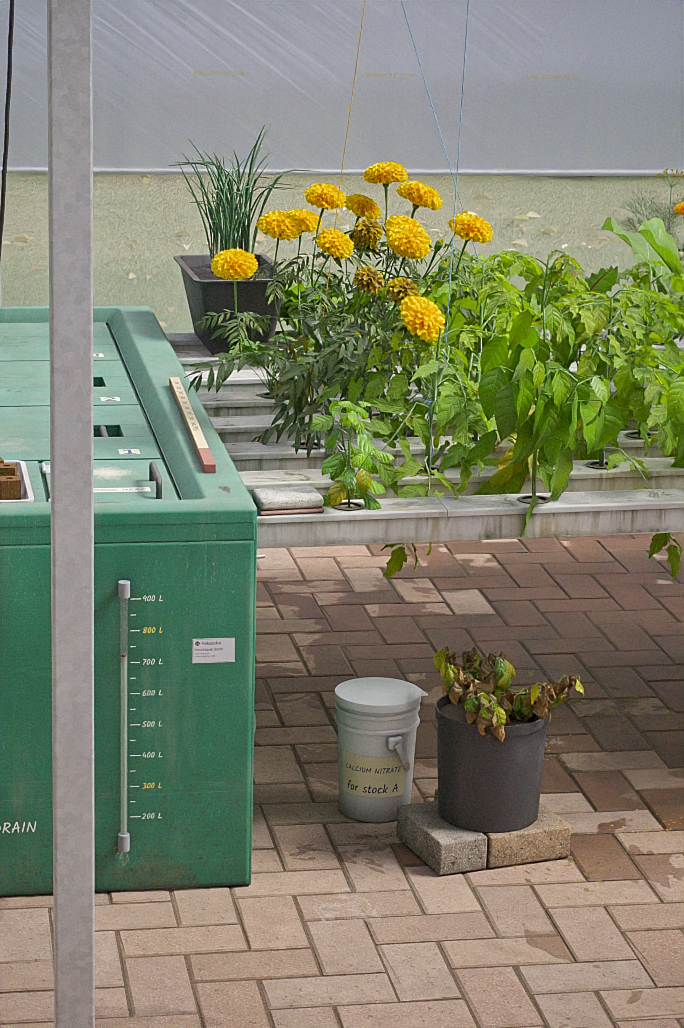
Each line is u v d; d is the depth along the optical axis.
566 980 3.997
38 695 4.171
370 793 4.622
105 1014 3.836
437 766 4.952
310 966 4.024
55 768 2.978
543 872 4.435
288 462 4.723
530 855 4.464
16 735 4.183
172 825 4.277
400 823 4.549
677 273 4.973
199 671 4.209
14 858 4.242
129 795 4.248
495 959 4.069
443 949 4.106
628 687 5.475
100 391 5.172
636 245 5.245
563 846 4.486
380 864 4.452
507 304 5.025
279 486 4.479
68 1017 3.069
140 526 4.123
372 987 3.954
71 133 2.777
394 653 5.674
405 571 6.350
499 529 4.324
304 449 4.740
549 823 4.489
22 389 5.172
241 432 4.939
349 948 4.096
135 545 4.130
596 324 4.518
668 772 4.953
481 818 4.429
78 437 2.873
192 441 4.565
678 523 4.380
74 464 2.880
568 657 5.681
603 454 4.624
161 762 4.242
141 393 5.138
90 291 2.829
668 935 4.181
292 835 4.574
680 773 4.949
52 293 2.823
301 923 4.198
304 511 4.258
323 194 4.608
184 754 4.245
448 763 4.440
